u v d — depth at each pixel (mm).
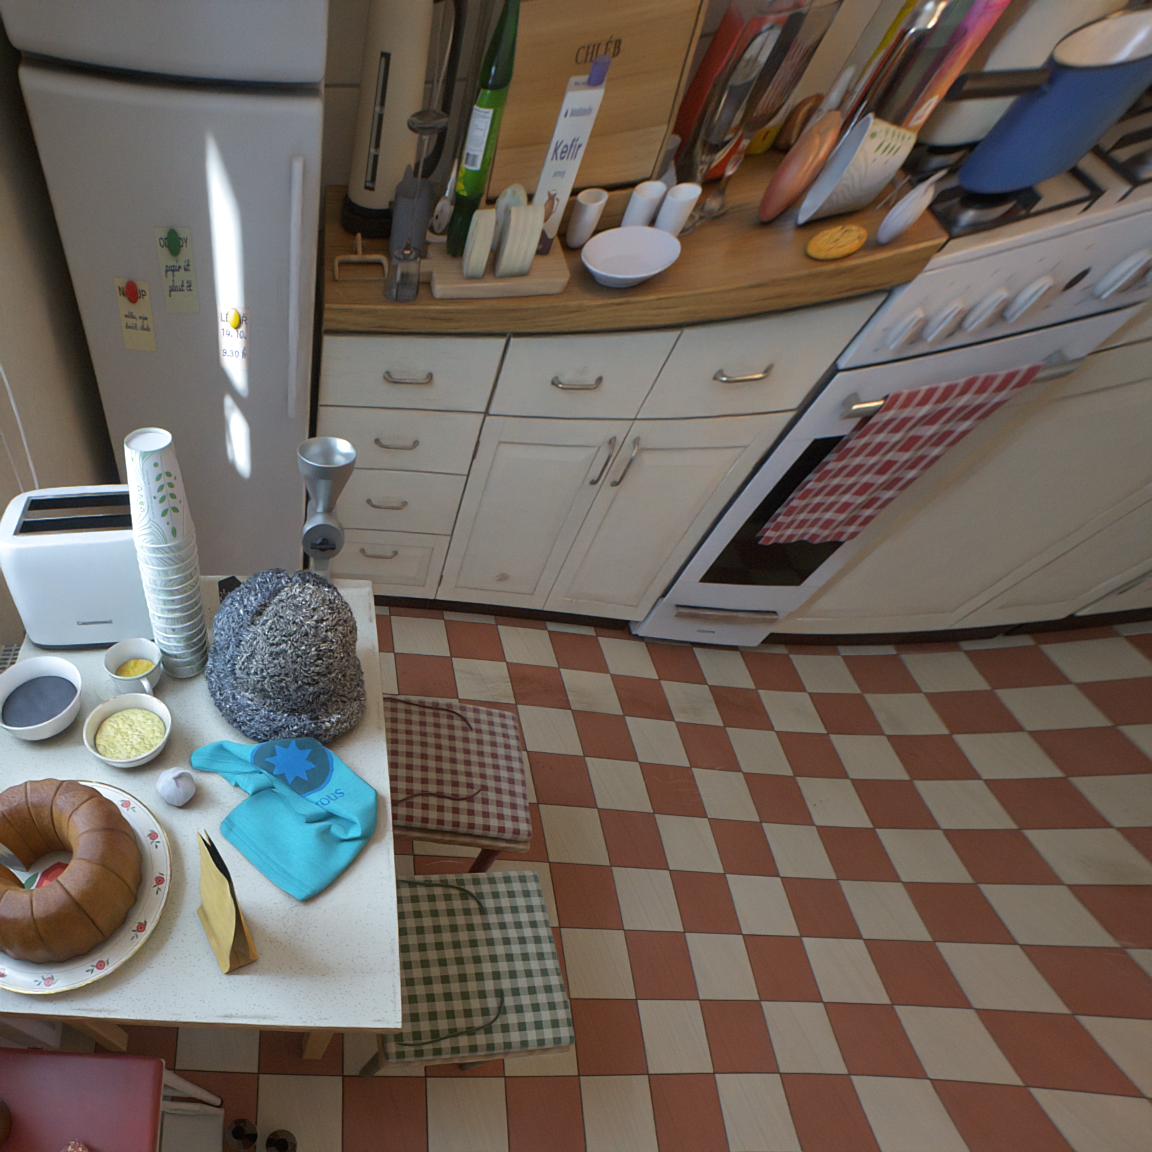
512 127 1155
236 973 675
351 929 695
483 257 1100
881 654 1945
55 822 654
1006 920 1525
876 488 1372
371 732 810
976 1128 1307
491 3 1135
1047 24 1150
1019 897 1553
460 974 938
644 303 1127
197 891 714
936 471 1418
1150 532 1636
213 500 1515
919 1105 1325
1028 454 1435
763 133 1280
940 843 1625
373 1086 1353
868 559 1621
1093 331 1254
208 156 977
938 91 1161
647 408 1287
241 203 1011
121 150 980
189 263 1071
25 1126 730
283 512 1546
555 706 1807
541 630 1952
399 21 1082
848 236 1126
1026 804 1679
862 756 1759
